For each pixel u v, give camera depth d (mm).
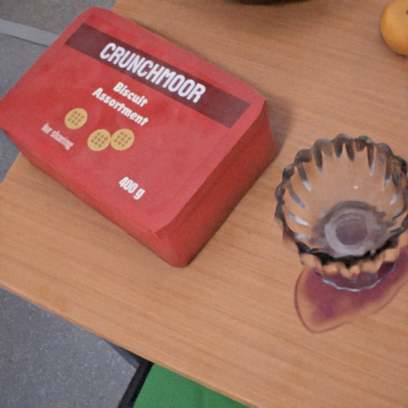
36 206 812
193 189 678
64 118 742
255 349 697
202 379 696
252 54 832
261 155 744
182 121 710
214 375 695
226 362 697
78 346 1551
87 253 776
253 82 817
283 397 672
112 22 780
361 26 817
